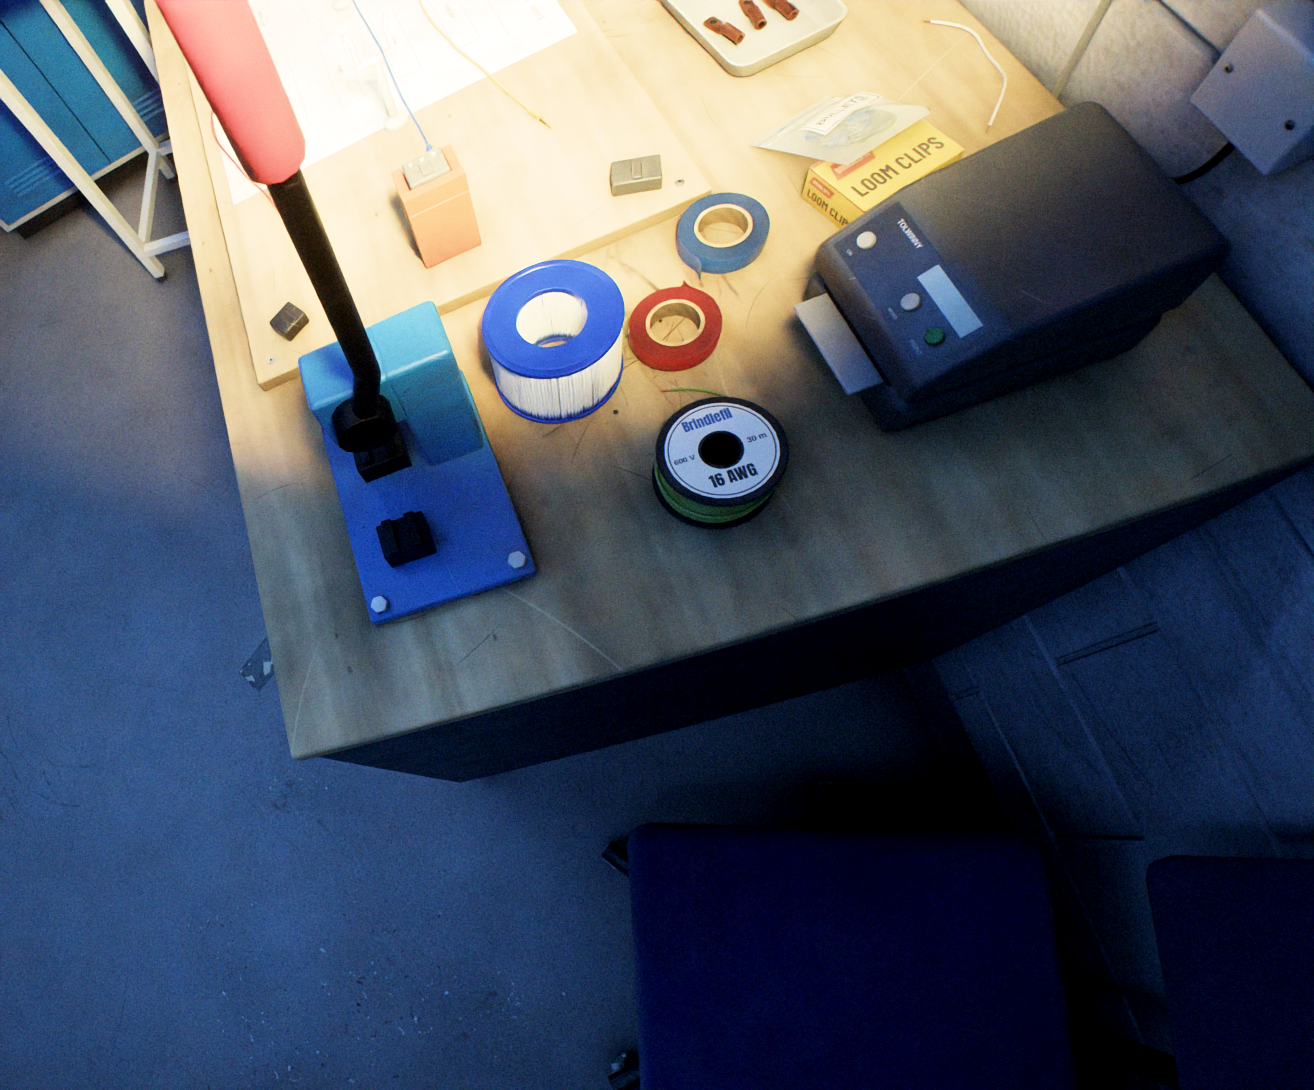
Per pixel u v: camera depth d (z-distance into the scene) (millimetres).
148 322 2151
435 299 684
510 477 617
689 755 1238
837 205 548
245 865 1513
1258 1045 429
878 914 730
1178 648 579
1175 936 511
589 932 1217
